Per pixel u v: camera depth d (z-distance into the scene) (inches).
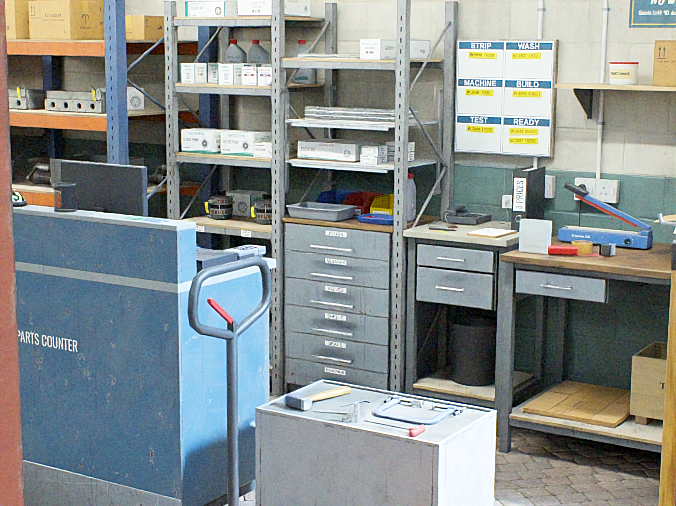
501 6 233.94
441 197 244.00
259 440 164.02
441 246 224.46
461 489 156.28
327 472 158.90
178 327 162.61
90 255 169.05
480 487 161.38
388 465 153.78
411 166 233.44
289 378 246.87
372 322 234.57
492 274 238.48
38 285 175.22
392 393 171.20
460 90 238.97
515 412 215.36
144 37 255.93
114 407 170.86
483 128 237.42
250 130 252.47
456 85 239.28
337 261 236.71
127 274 165.98
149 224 162.54
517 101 233.07
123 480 172.00
